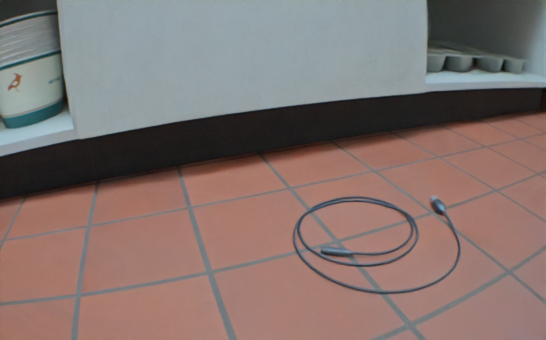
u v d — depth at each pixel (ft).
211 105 1.843
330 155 2.211
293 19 1.799
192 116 1.833
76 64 1.539
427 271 1.193
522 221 1.391
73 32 1.474
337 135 2.452
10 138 1.680
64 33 1.459
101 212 1.696
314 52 1.905
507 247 1.242
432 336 0.921
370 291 1.126
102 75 1.605
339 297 1.127
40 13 1.681
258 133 2.269
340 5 1.842
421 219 1.505
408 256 1.284
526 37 3.076
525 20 3.011
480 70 3.012
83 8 1.446
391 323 0.996
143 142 2.059
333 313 1.064
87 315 1.056
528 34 3.034
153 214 1.667
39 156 1.867
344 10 1.860
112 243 1.451
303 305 1.107
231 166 2.132
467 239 1.333
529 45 3.068
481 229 1.383
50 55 1.837
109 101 1.664
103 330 1.001
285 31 1.812
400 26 2.000
